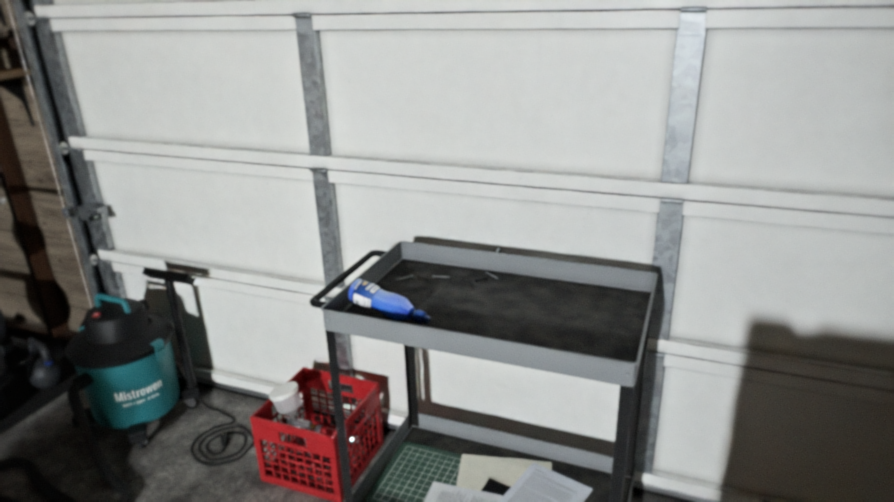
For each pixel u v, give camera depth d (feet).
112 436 8.430
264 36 6.927
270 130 7.359
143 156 8.111
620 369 4.531
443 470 6.890
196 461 7.934
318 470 7.719
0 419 8.811
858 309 5.714
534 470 6.832
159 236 8.695
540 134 6.196
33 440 8.406
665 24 5.344
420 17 6.101
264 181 7.669
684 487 6.967
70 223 9.829
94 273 9.310
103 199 8.832
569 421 7.328
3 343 9.491
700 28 5.251
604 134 5.969
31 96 9.111
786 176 5.527
